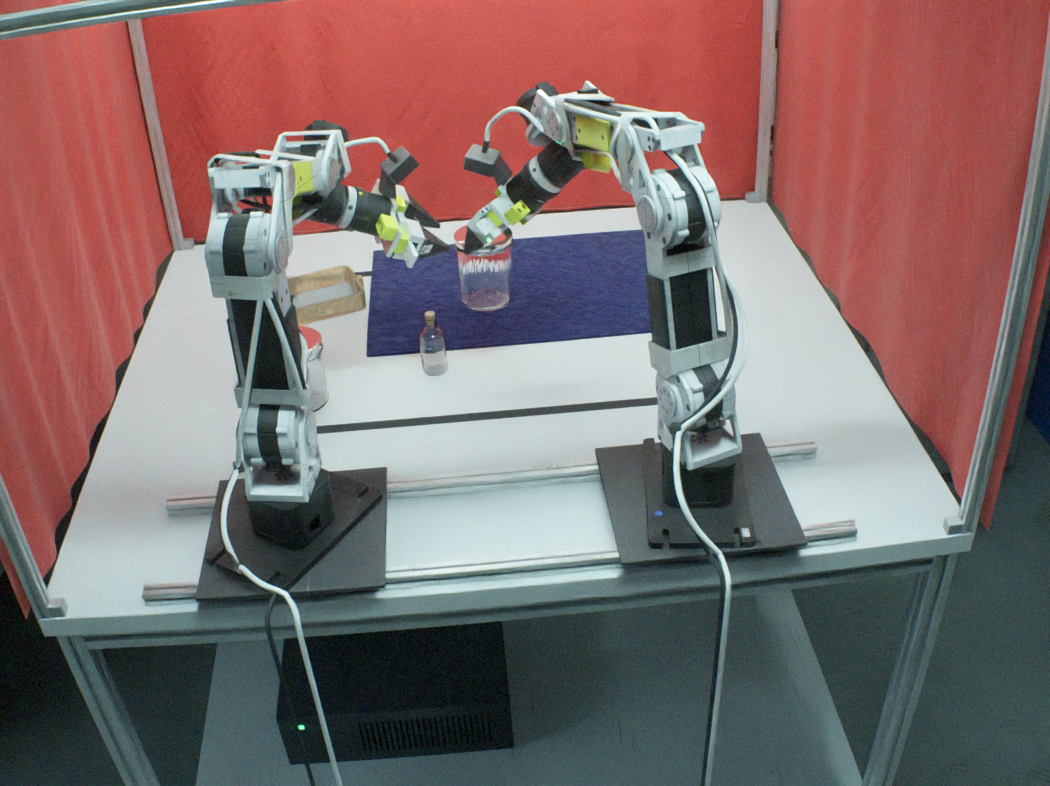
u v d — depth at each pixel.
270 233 1.158
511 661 2.070
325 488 1.328
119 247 1.785
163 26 1.906
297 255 2.068
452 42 1.966
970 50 1.230
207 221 2.127
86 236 1.640
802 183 1.934
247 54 1.948
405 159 1.466
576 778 1.832
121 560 1.364
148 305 2.912
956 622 2.373
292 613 1.297
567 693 1.996
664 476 1.365
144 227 1.949
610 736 1.906
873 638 2.356
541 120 1.425
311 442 1.292
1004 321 1.171
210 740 1.926
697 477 1.320
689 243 1.279
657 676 2.018
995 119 1.201
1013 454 2.750
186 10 0.907
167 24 1.904
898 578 2.508
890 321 1.590
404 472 1.495
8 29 0.900
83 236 1.630
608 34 1.989
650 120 1.209
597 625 2.138
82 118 1.630
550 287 1.903
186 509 1.434
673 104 2.072
